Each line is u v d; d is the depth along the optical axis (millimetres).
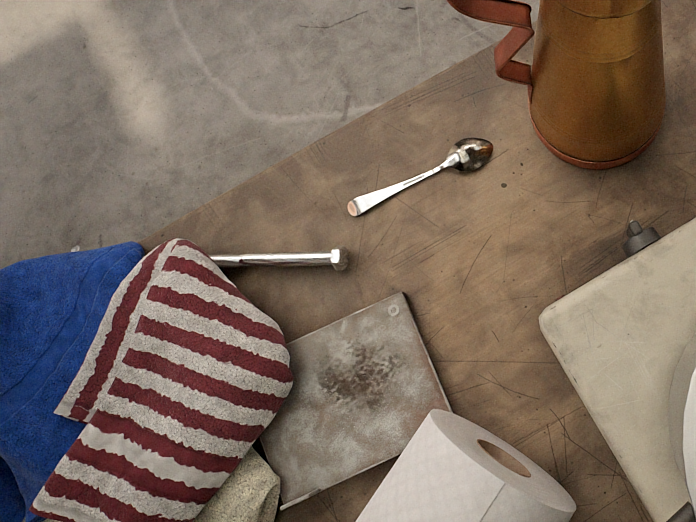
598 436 492
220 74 1486
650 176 535
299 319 507
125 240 1403
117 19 1513
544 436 492
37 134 1451
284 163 533
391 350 492
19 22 1509
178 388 436
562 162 536
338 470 473
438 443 385
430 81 550
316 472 473
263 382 452
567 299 455
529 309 511
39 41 1499
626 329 448
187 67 1489
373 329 495
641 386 440
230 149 1449
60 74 1482
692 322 450
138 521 412
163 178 1433
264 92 1478
